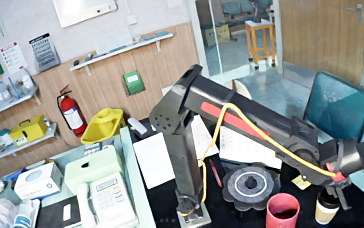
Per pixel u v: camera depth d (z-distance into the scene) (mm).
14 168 2130
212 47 4730
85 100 2140
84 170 829
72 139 2266
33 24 1651
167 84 2387
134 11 1944
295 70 2641
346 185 417
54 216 731
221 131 793
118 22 1938
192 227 610
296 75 2660
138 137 1066
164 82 2365
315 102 1179
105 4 1759
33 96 1916
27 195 812
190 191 535
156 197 740
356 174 628
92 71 2044
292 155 347
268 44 4253
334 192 434
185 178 511
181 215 650
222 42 4797
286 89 2649
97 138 2072
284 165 739
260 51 3974
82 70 2003
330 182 365
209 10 4778
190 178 506
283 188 661
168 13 2062
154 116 409
